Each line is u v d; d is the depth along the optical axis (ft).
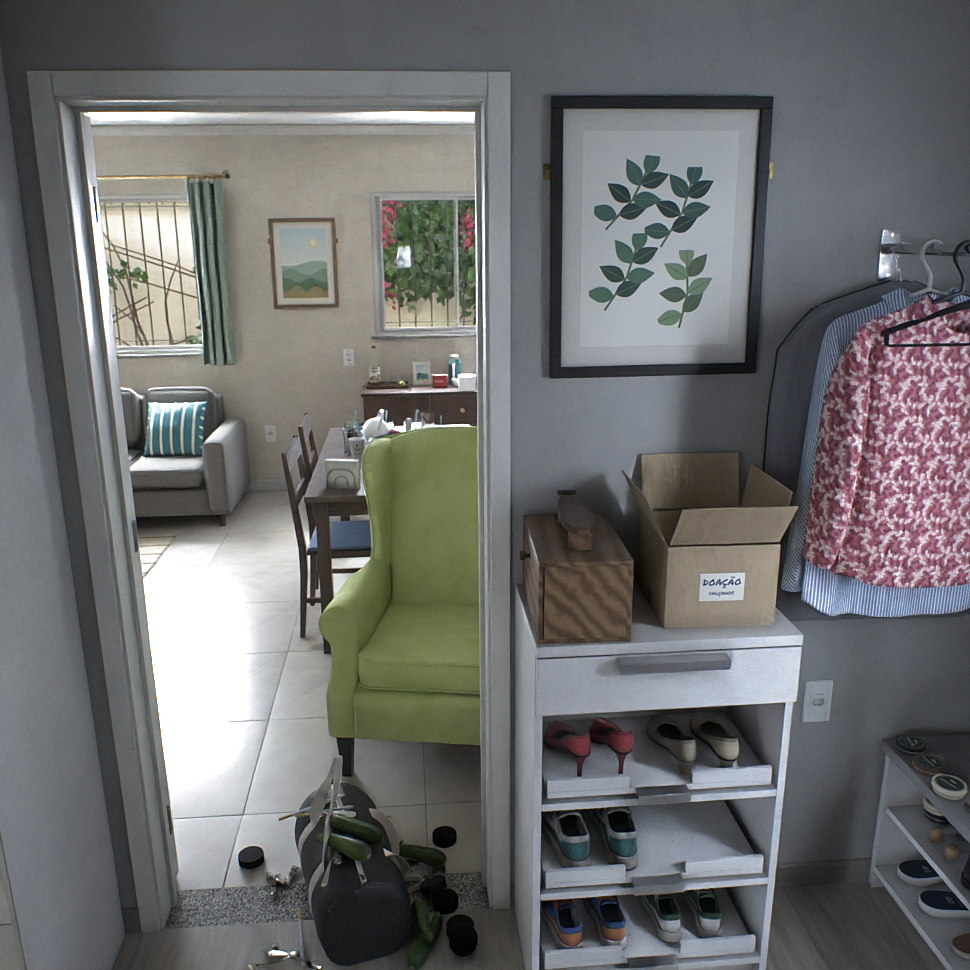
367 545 13.468
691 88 6.395
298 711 11.589
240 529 18.982
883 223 6.777
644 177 6.498
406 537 11.486
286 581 16.045
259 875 8.569
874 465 6.185
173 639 13.726
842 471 6.077
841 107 6.521
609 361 6.842
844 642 7.723
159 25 5.984
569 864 6.834
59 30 5.938
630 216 6.564
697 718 7.377
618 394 6.953
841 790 8.137
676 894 7.702
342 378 21.246
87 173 6.460
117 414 6.992
